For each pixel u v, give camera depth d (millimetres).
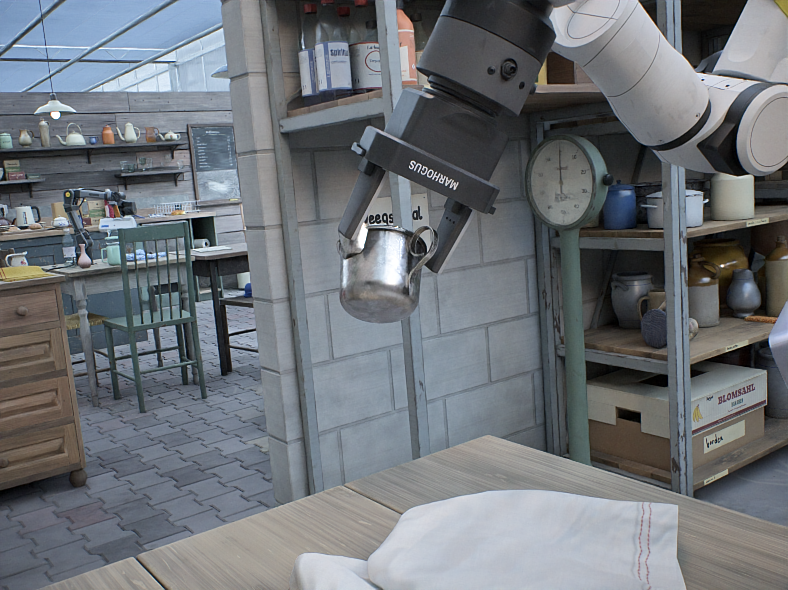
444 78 595
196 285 8166
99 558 2516
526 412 2775
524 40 578
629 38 628
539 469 661
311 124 1961
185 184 8623
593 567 466
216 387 4576
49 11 6457
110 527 2743
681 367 2366
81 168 7979
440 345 2522
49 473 3074
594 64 647
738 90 686
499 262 2650
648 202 2489
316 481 2242
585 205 2309
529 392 2777
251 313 7168
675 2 2221
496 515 507
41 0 7185
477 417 2640
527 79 596
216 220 8865
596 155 2268
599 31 625
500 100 588
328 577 430
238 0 2048
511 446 721
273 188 2137
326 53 1970
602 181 2262
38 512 2932
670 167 2266
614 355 2584
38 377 3024
